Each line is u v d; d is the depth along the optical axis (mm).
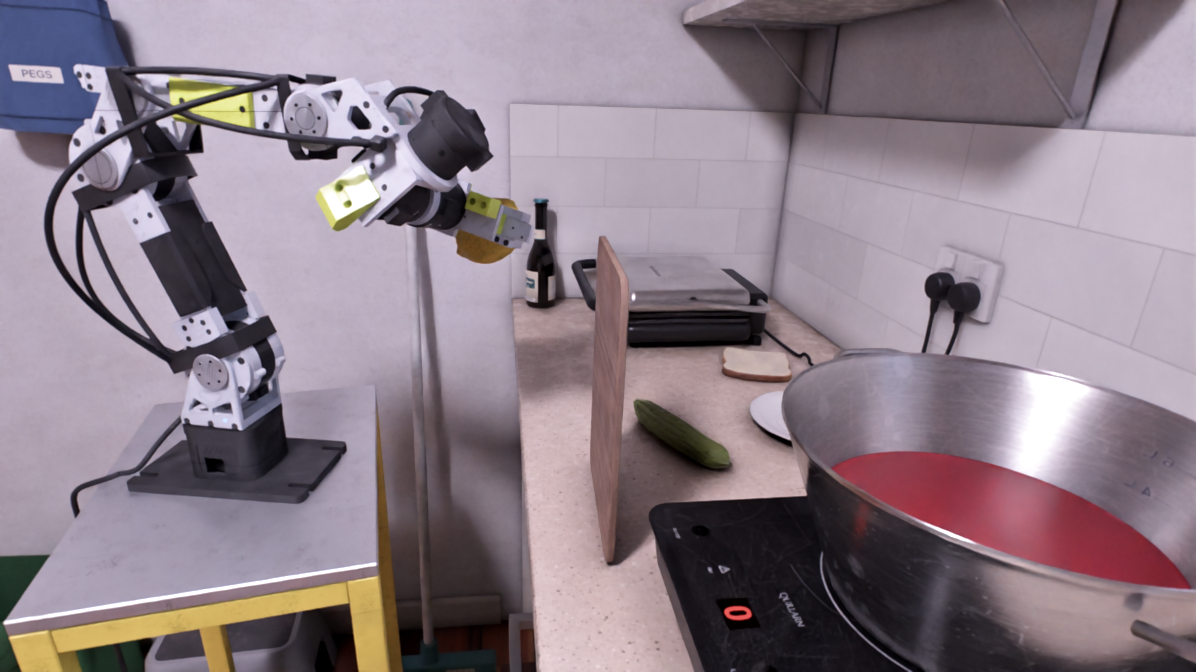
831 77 1228
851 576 448
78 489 750
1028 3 768
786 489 753
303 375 1441
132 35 1172
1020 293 780
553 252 1406
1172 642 307
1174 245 598
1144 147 625
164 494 743
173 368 716
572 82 1297
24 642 569
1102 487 526
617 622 554
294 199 1308
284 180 1293
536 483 750
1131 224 639
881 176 1060
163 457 798
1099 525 502
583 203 1377
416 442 1380
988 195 828
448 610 1706
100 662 1393
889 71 1046
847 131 1161
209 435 735
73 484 1462
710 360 1124
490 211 693
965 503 525
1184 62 593
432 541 1638
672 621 557
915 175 973
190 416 736
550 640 533
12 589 1476
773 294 1491
